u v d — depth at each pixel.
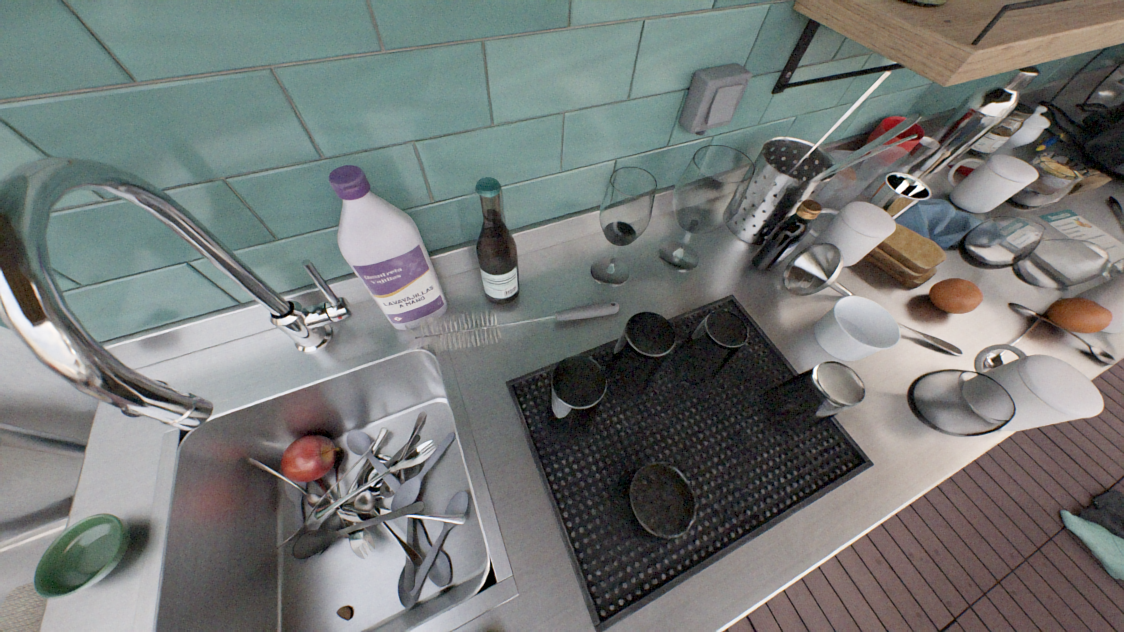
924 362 0.575
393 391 0.613
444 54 0.369
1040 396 0.451
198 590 0.418
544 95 0.447
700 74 0.499
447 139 0.441
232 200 0.397
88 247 0.377
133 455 0.452
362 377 0.547
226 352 0.533
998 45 0.362
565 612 0.387
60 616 0.368
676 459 0.473
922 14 0.403
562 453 0.467
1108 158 0.879
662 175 0.660
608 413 0.505
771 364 0.551
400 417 0.672
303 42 0.318
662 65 0.481
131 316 0.457
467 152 0.466
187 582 0.409
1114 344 0.610
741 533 0.431
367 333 0.561
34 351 0.203
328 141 0.389
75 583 0.375
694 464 0.472
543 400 0.511
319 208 0.445
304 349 0.534
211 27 0.289
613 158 0.578
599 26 0.410
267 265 0.478
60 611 0.370
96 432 0.465
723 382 0.538
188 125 0.332
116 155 0.328
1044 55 0.412
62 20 0.257
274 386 0.506
